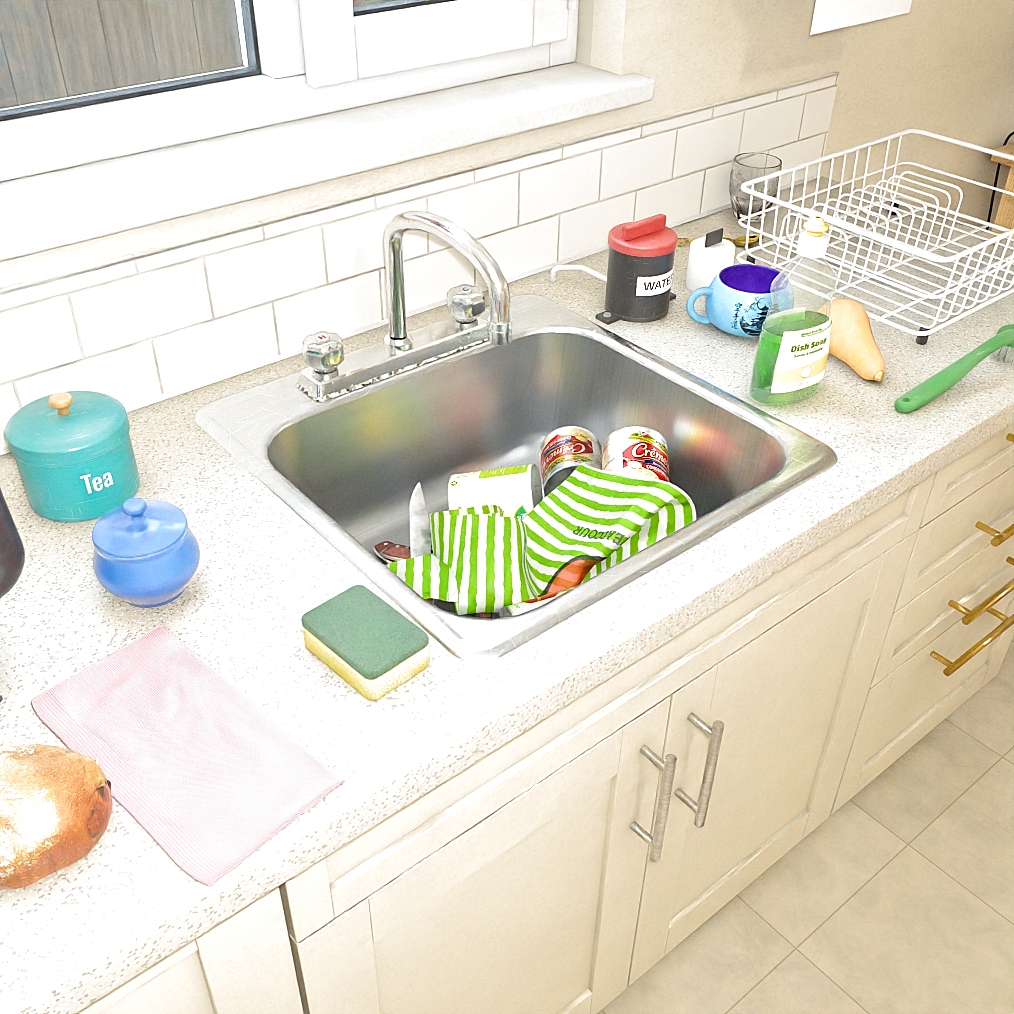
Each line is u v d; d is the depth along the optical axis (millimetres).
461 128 1259
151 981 786
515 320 1371
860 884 1757
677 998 1596
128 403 1182
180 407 1194
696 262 1430
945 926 1697
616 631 910
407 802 805
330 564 977
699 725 1144
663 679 1075
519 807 1008
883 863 1789
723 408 1215
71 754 739
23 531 1010
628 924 1337
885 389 1247
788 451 1135
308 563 977
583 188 1478
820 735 1491
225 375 1245
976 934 1687
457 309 1293
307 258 1243
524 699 846
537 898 1147
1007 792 1912
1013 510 1550
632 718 1072
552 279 1471
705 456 1262
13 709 830
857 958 1651
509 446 1417
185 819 746
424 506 1230
